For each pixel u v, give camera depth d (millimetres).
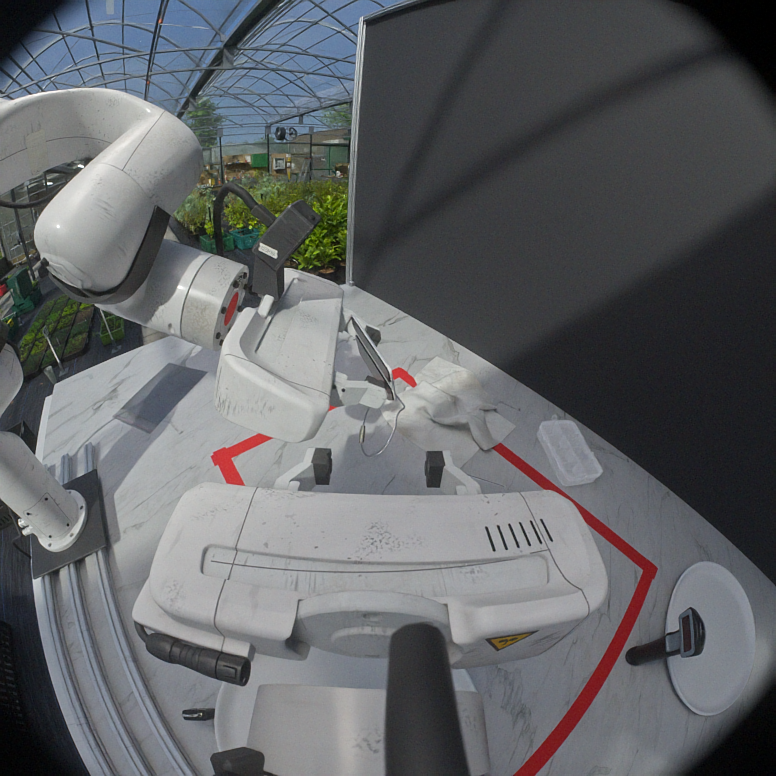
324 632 93
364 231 1033
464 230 734
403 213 865
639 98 276
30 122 73
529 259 632
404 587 102
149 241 154
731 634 209
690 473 458
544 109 430
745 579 288
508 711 241
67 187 98
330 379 202
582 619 77
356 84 721
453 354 862
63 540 312
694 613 183
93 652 215
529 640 82
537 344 702
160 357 767
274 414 177
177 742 167
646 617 308
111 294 150
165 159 138
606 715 201
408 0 429
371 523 127
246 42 3153
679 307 405
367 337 251
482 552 112
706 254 324
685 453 463
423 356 842
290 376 184
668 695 187
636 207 398
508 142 532
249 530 120
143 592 95
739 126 153
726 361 350
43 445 478
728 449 374
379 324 966
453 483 168
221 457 537
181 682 239
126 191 121
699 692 158
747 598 238
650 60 208
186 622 85
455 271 813
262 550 112
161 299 189
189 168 161
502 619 77
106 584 298
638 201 389
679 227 347
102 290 148
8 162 80
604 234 474
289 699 54
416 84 606
